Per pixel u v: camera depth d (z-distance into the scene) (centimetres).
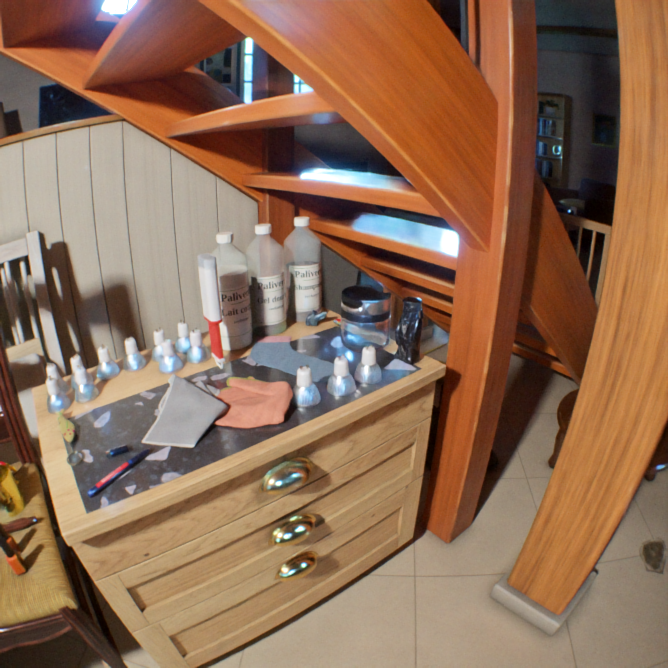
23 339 92.1
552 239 100.6
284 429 66.4
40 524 58.7
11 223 90.0
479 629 89.6
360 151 444.9
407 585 103.9
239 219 140.0
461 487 106.3
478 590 100.8
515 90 67.0
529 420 170.3
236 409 69.4
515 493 133.6
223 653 75.7
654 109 45.0
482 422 99.1
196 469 57.2
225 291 83.6
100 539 49.3
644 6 37.6
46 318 95.0
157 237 123.3
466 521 118.0
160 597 60.6
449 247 119.3
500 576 104.3
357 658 84.0
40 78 216.3
